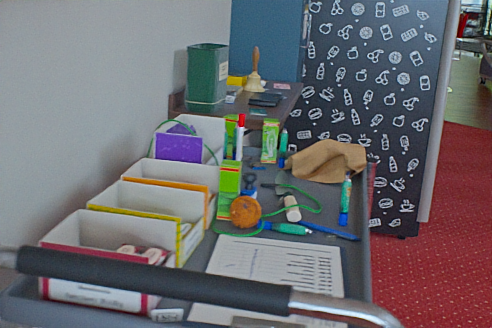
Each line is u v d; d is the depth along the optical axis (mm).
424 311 2623
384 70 3143
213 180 1235
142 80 1584
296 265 991
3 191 982
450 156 5196
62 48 1128
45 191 1124
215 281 625
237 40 2626
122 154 1498
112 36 1355
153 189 1090
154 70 1672
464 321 2561
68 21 1140
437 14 3025
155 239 933
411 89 3137
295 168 1466
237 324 795
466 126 6446
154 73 1675
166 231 926
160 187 1086
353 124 3243
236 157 1494
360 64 3162
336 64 3188
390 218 3321
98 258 656
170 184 1117
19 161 1021
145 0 1540
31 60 1023
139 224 932
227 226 1147
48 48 1076
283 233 1130
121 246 912
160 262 886
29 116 1037
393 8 3063
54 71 1107
